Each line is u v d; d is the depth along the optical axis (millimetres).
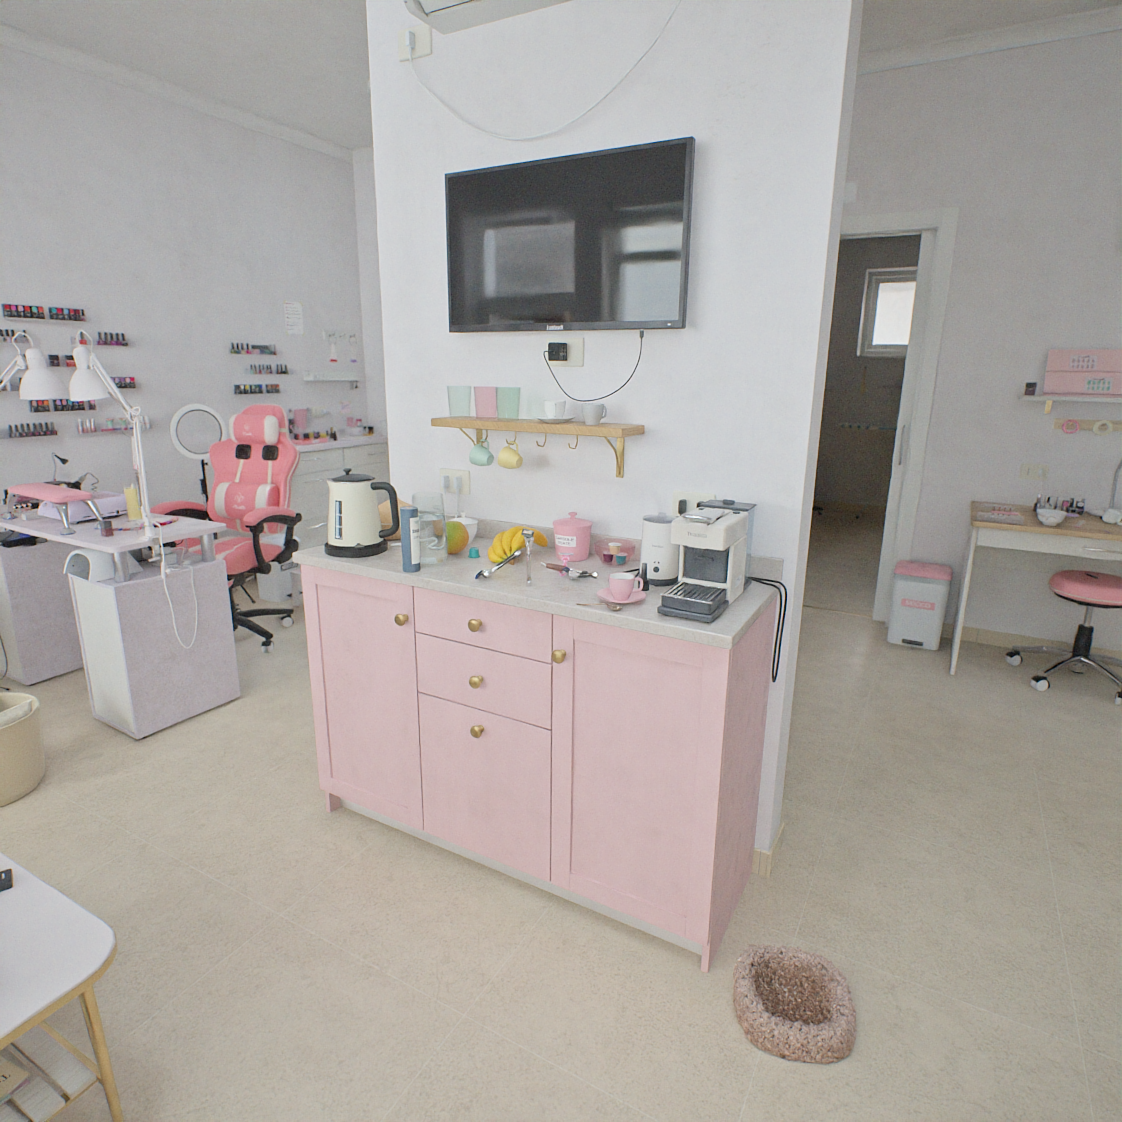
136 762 2572
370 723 2084
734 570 1604
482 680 1819
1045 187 3256
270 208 4593
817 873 2039
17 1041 1350
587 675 1668
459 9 1821
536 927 1832
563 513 2105
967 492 3672
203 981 1662
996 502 3619
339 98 4074
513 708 1791
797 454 1740
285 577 4319
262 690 3150
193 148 4104
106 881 1980
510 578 1821
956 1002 1627
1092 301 3261
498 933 1812
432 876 2012
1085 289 3264
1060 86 3156
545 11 1810
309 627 2114
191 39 3352
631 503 1989
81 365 2749
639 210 1742
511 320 1983
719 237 1721
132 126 3801
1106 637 3512
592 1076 1448
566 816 1782
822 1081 1443
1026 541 3106
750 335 1734
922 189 3487
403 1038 1526
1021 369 3448
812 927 1842
